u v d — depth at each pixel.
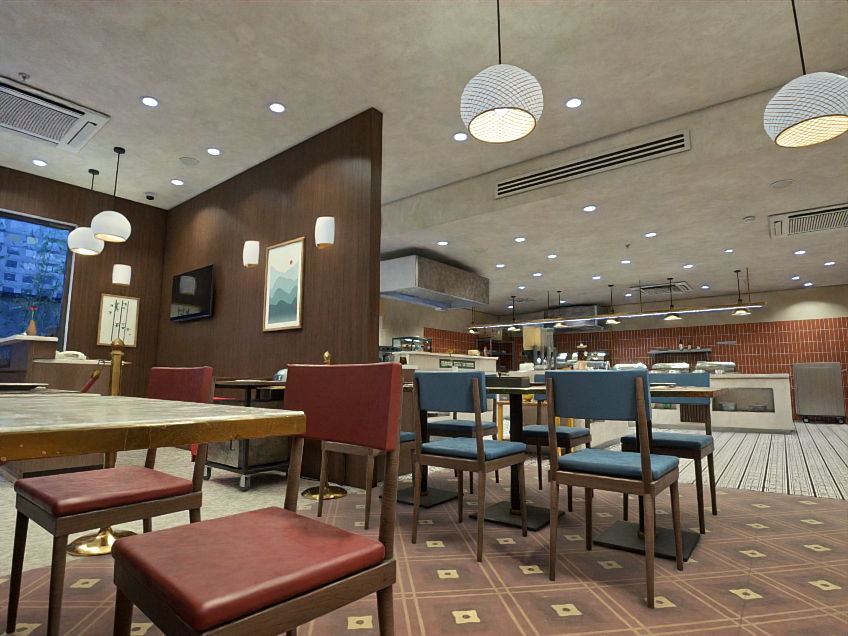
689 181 4.006
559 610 1.571
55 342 3.402
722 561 1.967
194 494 1.475
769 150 3.419
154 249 5.810
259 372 4.300
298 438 1.229
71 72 3.205
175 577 0.745
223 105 3.661
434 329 10.369
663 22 2.754
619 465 1.759
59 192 5.032
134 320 5.556
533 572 1.893
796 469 3.926
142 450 4.945
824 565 1.881
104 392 3.653
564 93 3.499
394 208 5.682
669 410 7.348
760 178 3.910
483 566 1.959
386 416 0.984
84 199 5.225
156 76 3.281
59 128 3.877
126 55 3.050
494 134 2.561
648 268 7.217
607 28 2.819
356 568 0.870
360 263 3.598
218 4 2.637
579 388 1.808
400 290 6.820
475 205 4.945
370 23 2.804
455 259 6.752
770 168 3.716
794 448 5.109
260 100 3.600
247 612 0.706
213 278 4.892
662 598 1.642
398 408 1.002
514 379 2.508
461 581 1.811
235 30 2.848
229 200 4.984
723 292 9.167
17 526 1.386
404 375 3.947
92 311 5.216
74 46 2.944
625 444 2.630
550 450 1.885
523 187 4.581
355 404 1.093
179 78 3.310
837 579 1.740
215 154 4.468
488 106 2.205
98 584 1.716
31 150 4.325
